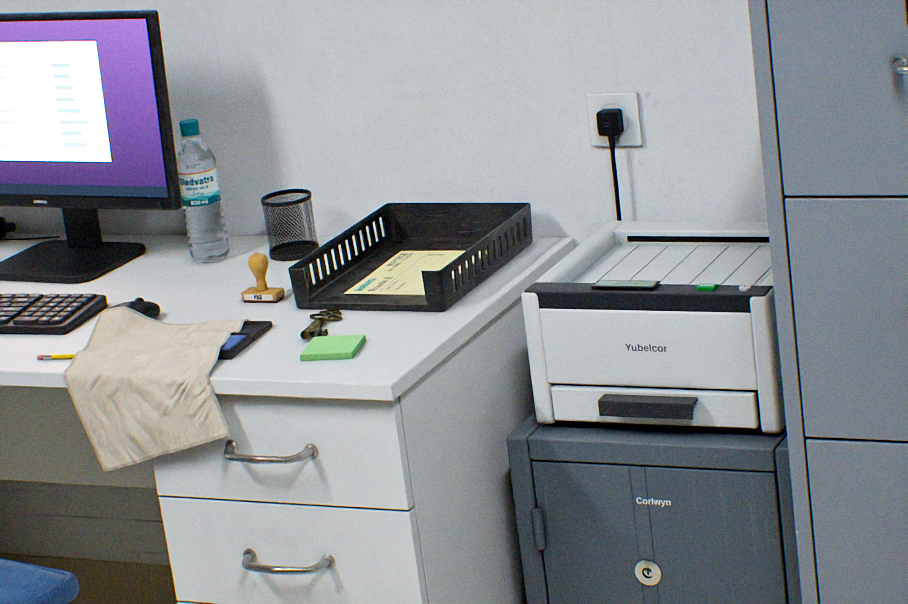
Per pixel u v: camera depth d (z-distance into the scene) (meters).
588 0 3.688
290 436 3.388
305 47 3.921
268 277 3.824
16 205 4.013
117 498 4.393
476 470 3.539
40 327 3.679
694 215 3.733
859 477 3.066
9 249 4.185
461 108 3.839
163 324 3.638
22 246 4.193
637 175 3.751
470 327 3.488
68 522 4.460
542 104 3.778
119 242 4.092
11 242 4.228
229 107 4.019
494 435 3.593
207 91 4.026
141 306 3.649
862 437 3.046
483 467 3.560
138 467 4.138
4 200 4.022
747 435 3.390
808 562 3.137
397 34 3.843
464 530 3.505
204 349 3.459
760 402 3.355
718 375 3.367
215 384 3.387
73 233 4.085
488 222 3.846
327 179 3.986
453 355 3.461
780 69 2.931
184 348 3.474
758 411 3.382
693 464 3.390
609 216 3.794
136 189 3.881
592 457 3.454
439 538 3.431
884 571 3.096
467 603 3.519
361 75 3.895
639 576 3.485
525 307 3.459
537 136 3.800
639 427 3.472
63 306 3.735
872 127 2.907
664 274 3.525
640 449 3.417
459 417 3.483
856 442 3.053
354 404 3.325
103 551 4.448
